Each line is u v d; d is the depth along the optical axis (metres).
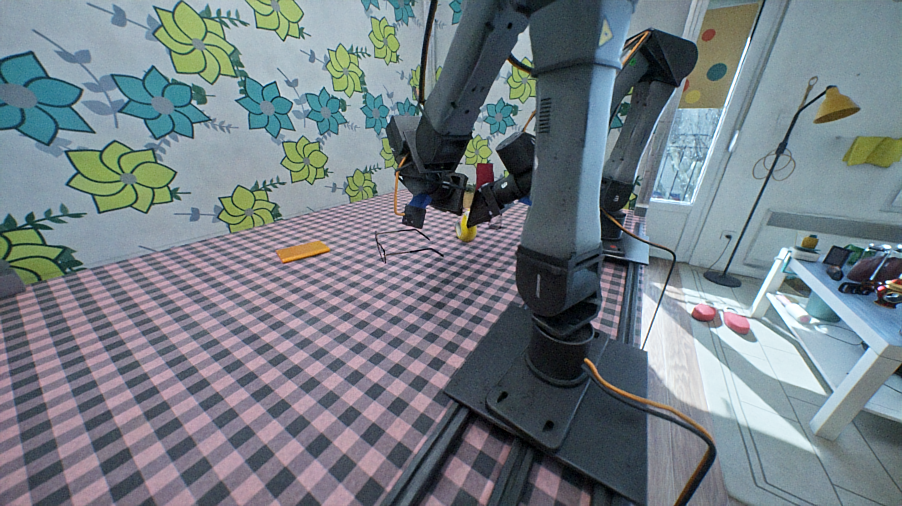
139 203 0.620
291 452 0.263
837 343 1.256
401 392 0.324
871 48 1.585
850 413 0.984
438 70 1.265
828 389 1.251
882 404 0.978
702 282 2.104
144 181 0.619
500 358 0.338
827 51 1.666
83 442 0.268
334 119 0.958
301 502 0.229
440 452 0.246
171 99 0.625
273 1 0.741
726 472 0.943
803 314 1.368
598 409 0.279
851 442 1.039
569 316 0.293
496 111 1.189
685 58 0.511
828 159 1.803
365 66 1.011
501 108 1.174
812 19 1.656
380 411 0.302
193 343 0.390
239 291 0.511
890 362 0.891
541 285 0.274
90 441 0.269
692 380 1.291
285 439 0.274
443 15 1.171
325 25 0.865
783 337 1.560
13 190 0.489
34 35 0.474
